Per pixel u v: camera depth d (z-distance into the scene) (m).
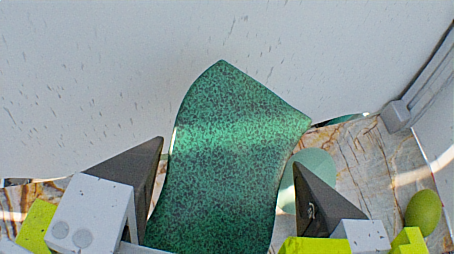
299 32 0.188
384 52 0.257
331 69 0.244
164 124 0.246
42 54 0.136
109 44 0.155
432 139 0.334
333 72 0.251
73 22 0.130
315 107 0.302
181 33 0.166
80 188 0.074
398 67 0.288
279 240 0.260
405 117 0.337
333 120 1.011
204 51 0.183
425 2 0.196
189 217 0.127
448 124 0.295
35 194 0.236
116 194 0.076
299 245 0.064
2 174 0.226
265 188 0.133
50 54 0.139
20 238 0.062
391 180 0.318
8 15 0.101
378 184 0.312
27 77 0.141
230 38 0.179
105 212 0.070
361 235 0.082
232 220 0.128
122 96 0.199
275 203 0.132
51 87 0.160
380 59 0.267
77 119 0.199
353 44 0.222
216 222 0.127
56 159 0.225
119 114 0.214
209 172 0.132
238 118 0.137
